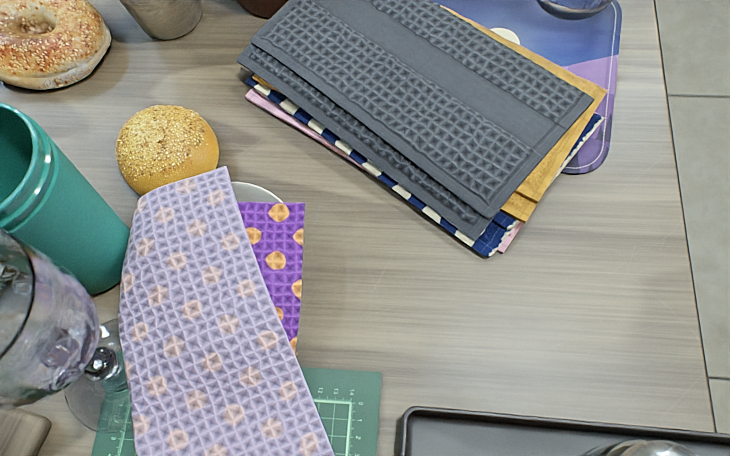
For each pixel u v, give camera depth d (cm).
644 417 36.0
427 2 45.5
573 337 38.0
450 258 40.6
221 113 46.3
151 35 49.2
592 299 38.9
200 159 42.0
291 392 36.8
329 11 45.7
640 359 37.3
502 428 35.8
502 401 36.8
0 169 35.6
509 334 38.3
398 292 39.8
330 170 43.8
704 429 35.5
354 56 43.9
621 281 39.3
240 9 50.3
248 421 35.9
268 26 45.8
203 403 35.8
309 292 40.2
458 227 40.3
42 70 46.2
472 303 39.3
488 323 38.7
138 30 50.0
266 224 38.9
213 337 35.9
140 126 41.9
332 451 35.6
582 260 40.0
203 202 39.4
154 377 35.7
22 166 36.3
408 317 39.1
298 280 37.4
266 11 48.8
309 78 43.3
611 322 38.3
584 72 45.5
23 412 37.1
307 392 36.9
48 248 33.0
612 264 39.7
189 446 34.9
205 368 35.7
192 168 41.7
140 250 38.2
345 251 41.2
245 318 36.2
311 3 46.1
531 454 35.1
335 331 39.1
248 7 49.3
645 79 45.2
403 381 37.6
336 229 41.9
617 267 39.6
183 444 34.9
